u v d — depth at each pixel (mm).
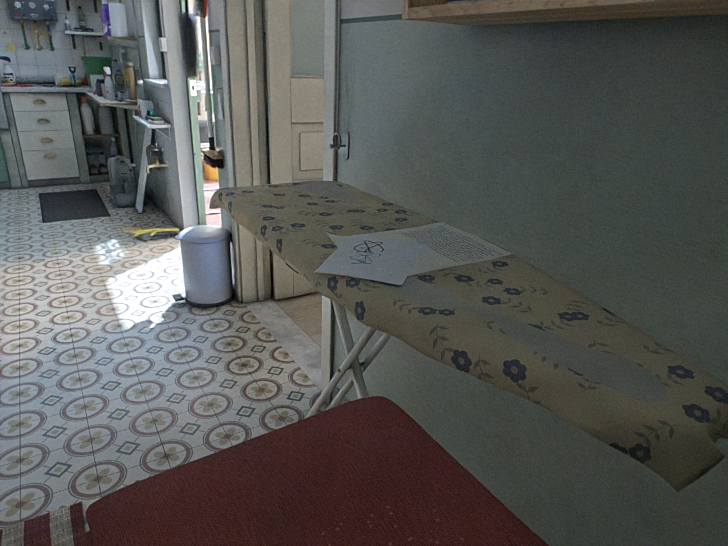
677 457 524
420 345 706
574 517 1032
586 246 904
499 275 860
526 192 997
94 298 2714
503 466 1188
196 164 3514
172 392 1990
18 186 4740
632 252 833
